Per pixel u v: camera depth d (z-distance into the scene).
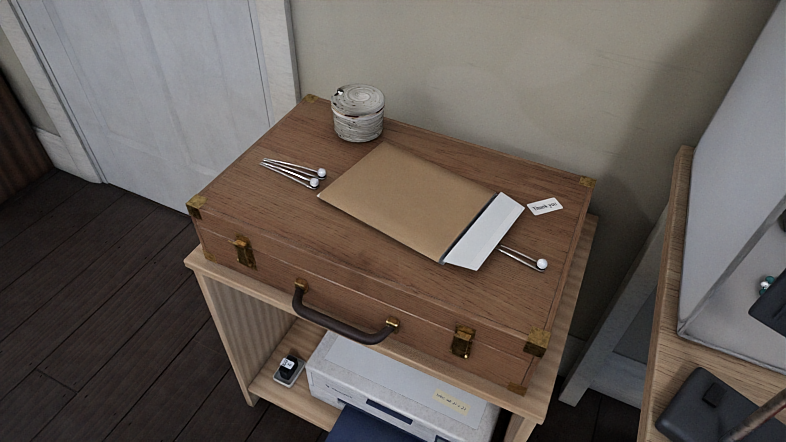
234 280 0.814
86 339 1.359
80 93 1.484
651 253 0.863
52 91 1.522
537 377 0.712
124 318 1.408
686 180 0.725
